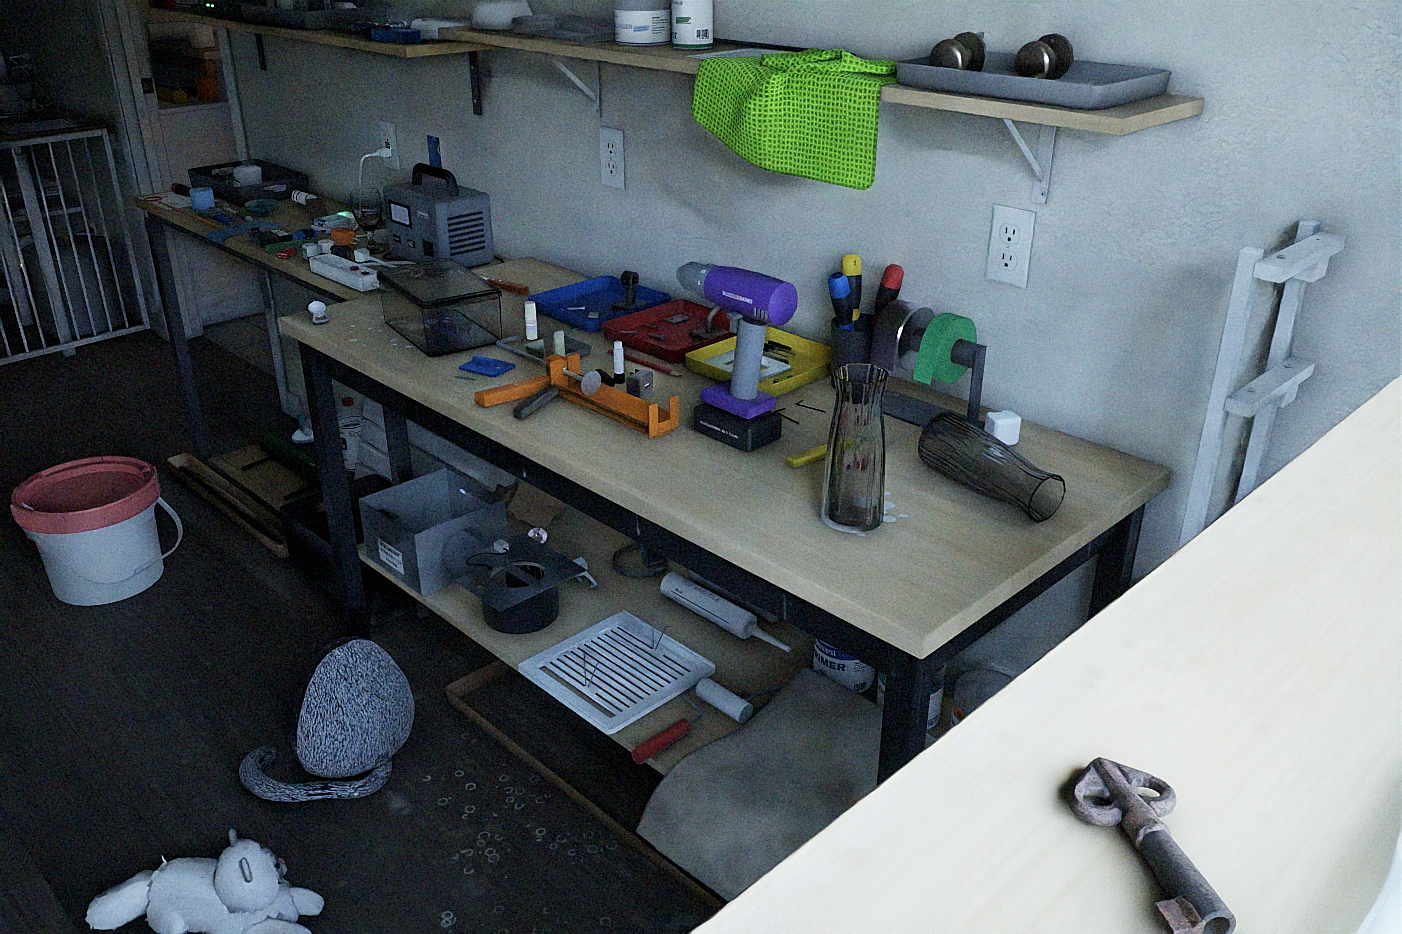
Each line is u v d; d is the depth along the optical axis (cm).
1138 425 165.9
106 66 403.8
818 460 166.4
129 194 430.2
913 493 157.3
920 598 133.9
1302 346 146.2
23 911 196.7
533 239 256.9
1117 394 166.8
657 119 216.9
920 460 166.4
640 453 168.5
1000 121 166.5
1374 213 135.6
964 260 178.2
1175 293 155.9
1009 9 160.2
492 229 267.1
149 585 288.5
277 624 274.3
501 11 216.1
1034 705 31.8
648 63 183.4
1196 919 24.1
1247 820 27.8
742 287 159.7
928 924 25.0
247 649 265.2
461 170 268.6
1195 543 39.7
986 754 30.0
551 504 256.4
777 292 156.7
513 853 208.9
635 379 184.7
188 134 435.7
